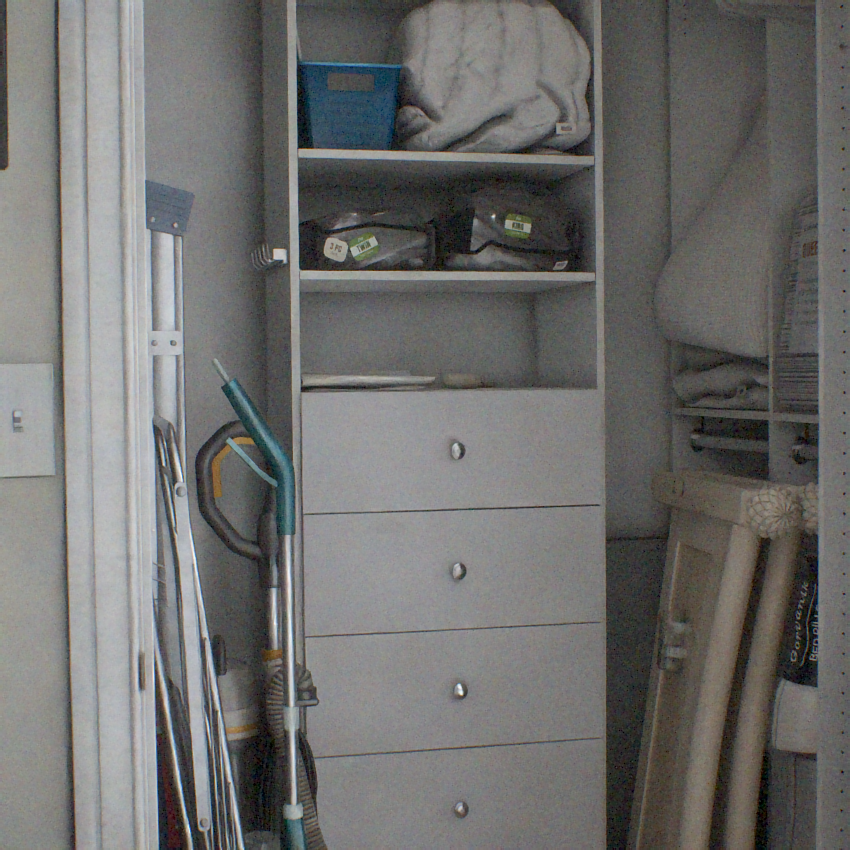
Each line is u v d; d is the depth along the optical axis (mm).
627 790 3106
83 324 1392
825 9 2161
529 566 2664
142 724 1432
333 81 2961
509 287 2881
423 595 2619
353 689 2595
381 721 2609
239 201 2925
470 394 2626
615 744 3096
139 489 1424
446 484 2621
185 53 2888
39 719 1409
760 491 2346
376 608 2599
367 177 2831
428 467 2612
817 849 2219
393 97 2612
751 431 3190
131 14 1405
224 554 2943
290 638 2123
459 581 2634
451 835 2648
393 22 2985
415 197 3010
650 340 3144
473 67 2631
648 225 3133
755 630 2529
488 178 2865
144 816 1436
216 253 2918
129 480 1411
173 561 2086
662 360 3152
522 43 2646
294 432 2570
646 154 3126
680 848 2522
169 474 1887
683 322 2855
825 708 2202
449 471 2622
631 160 3119
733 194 2851
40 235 1393
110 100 1397
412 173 2781
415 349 3021
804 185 2676
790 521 2310
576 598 2688
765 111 3053
